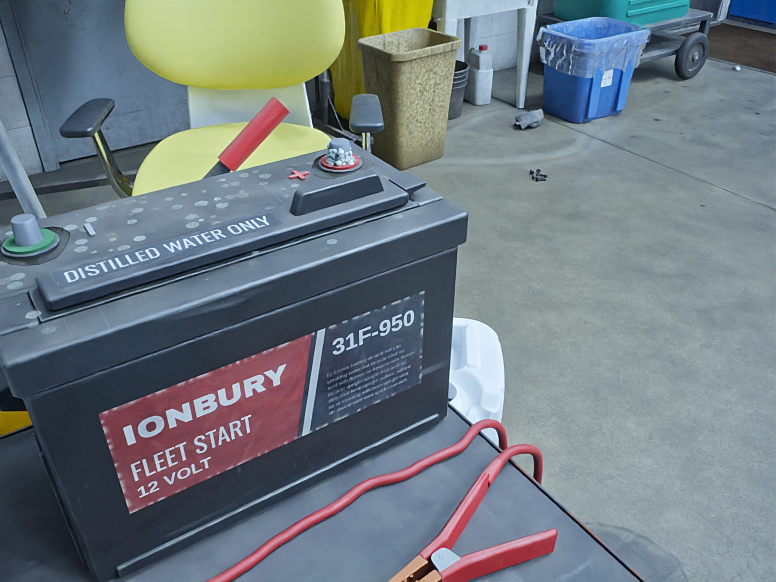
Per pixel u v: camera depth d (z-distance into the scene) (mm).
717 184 2826
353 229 508
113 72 2960
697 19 3867
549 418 1724
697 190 2781
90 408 431
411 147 2911
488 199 2724
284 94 1821
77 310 427
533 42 4197
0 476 595
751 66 4148
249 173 590
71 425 429
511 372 1868
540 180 2859
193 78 1699
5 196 2482
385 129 2889
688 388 1812
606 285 2216
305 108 1810
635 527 1457
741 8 5045
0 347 397
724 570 1372
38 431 422
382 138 2931
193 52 1672
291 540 541
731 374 1857
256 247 479
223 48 1691
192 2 1659
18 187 962
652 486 1546
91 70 2908
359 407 571
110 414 441
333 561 525
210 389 476
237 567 512
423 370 595
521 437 1671
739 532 1445
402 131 2836
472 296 2168
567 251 2392
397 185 545
